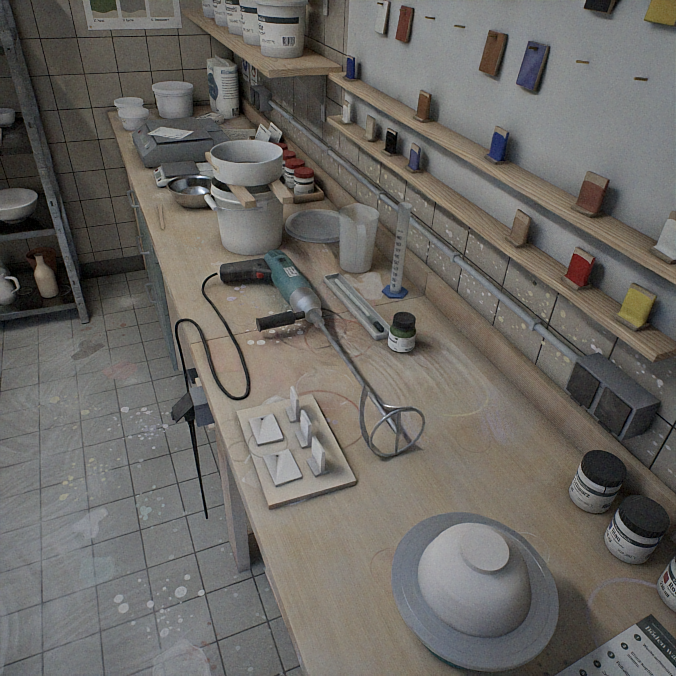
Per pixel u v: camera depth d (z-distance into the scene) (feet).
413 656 2.536
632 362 3.139
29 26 8.104
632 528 2.821
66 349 8.872
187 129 7.447
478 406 3.870
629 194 2.803
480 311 4.377
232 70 8.648
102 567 5.972
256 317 4.616
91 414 7.761
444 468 3.418
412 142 4.568
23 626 5.453
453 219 4.456
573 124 3.033
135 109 8.409
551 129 3.182
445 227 4.584
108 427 7.581
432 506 3.192
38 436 7.402
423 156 4.461
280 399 3.846
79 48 8.490
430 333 4.535
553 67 3.077
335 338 4.427
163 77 9.157
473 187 3.952
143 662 5.236
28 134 7.551
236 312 4.663
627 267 2.904
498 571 2.263
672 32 2.438
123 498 6.686
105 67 8.761
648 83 2.589
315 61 5.831
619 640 2.628
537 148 3.312
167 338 7.925
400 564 2.518
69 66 8.567
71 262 8.755
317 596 2.742
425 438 3.610
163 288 7.269
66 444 7.312
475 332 4.372
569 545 3.026
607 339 3.269
